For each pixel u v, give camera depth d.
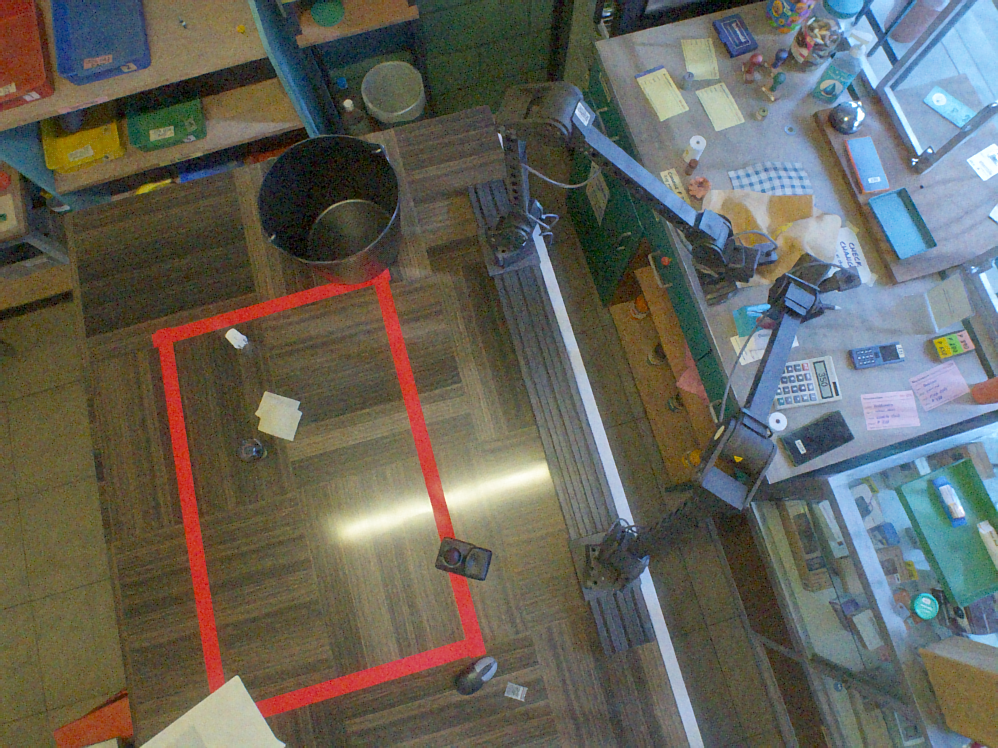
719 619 2.075
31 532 2.144
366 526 1.374
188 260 1.517
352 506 1.384
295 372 1.453
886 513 1.658
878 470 1.220
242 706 1.287
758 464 0.860
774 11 1.474
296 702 1.293
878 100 1.436
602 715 1.286
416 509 1.382
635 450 2.203
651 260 1.507
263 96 1.717
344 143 1.361
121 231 1.536
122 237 1.532
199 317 1.484
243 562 1.357
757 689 2.025
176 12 1.451
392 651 1.316
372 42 1.956
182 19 1.446
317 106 2.062
